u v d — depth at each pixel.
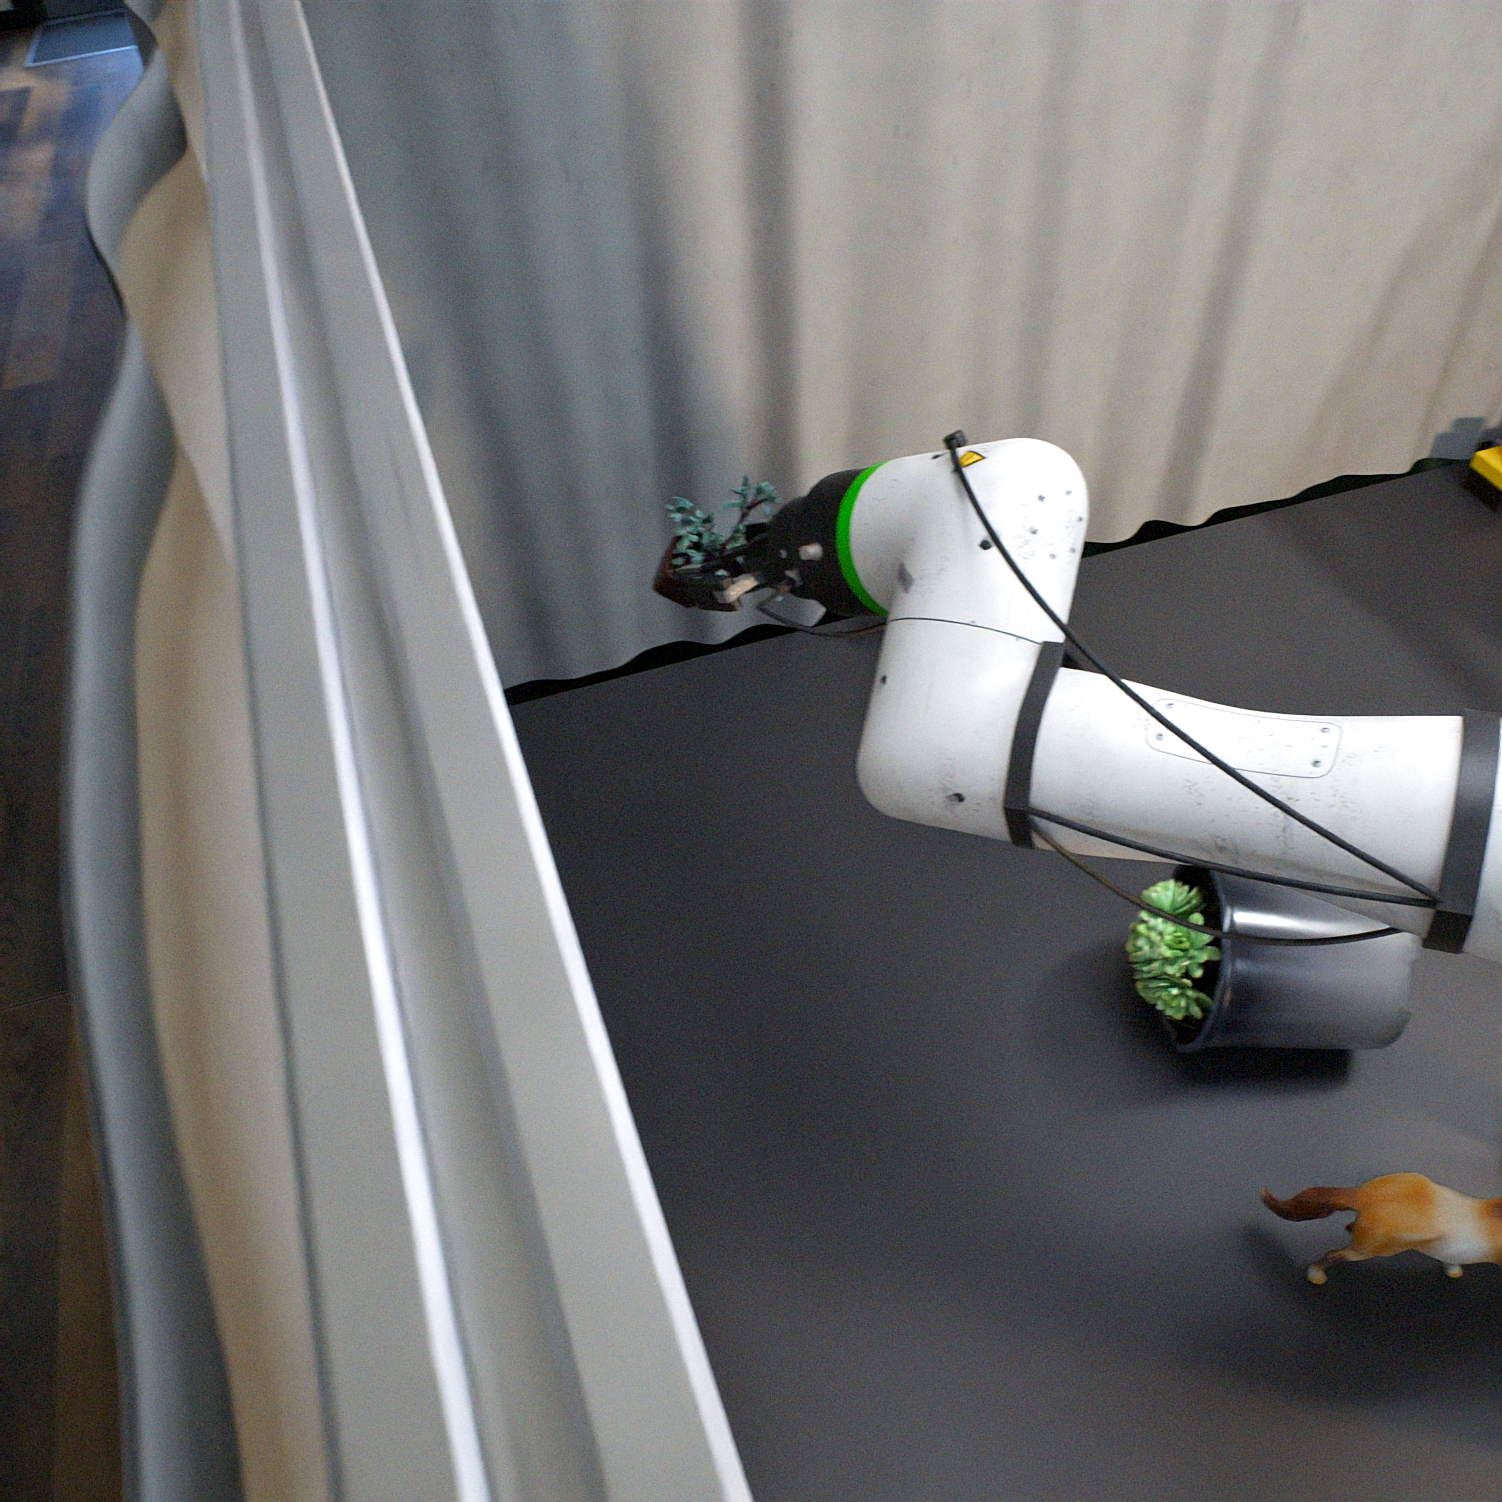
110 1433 1.587
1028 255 1.277
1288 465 1.608
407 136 1.013
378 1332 0.100
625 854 1.272
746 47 1.056
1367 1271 0.953
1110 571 1.555
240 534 0.178
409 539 0.174
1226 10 1.152
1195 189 1.276
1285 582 1.528
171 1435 0.101
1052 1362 0.919
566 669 1.445
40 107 5.204
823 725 1.388
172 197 0.338
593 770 1.355
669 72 1.041
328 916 0.130
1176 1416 0.889
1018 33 1.116
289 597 0.167
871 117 1.129
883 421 1.358
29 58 5.701
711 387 1.259
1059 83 1.157
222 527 0.345
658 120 1.068
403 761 0.154
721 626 1.473
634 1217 0.106
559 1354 0.100
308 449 0.204
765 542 0.925
